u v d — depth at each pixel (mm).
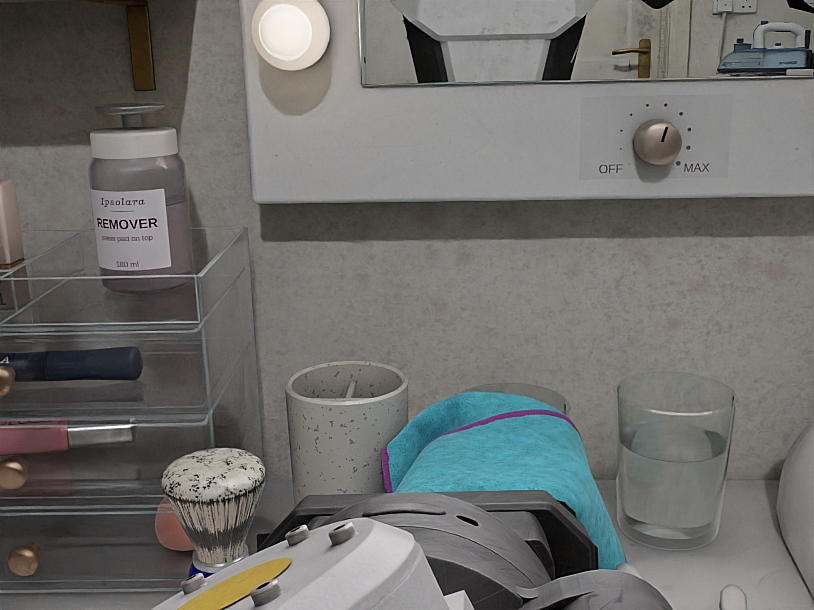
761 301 644
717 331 651
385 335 664
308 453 572
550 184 584
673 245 636
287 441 690
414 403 677
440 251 645
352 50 568
